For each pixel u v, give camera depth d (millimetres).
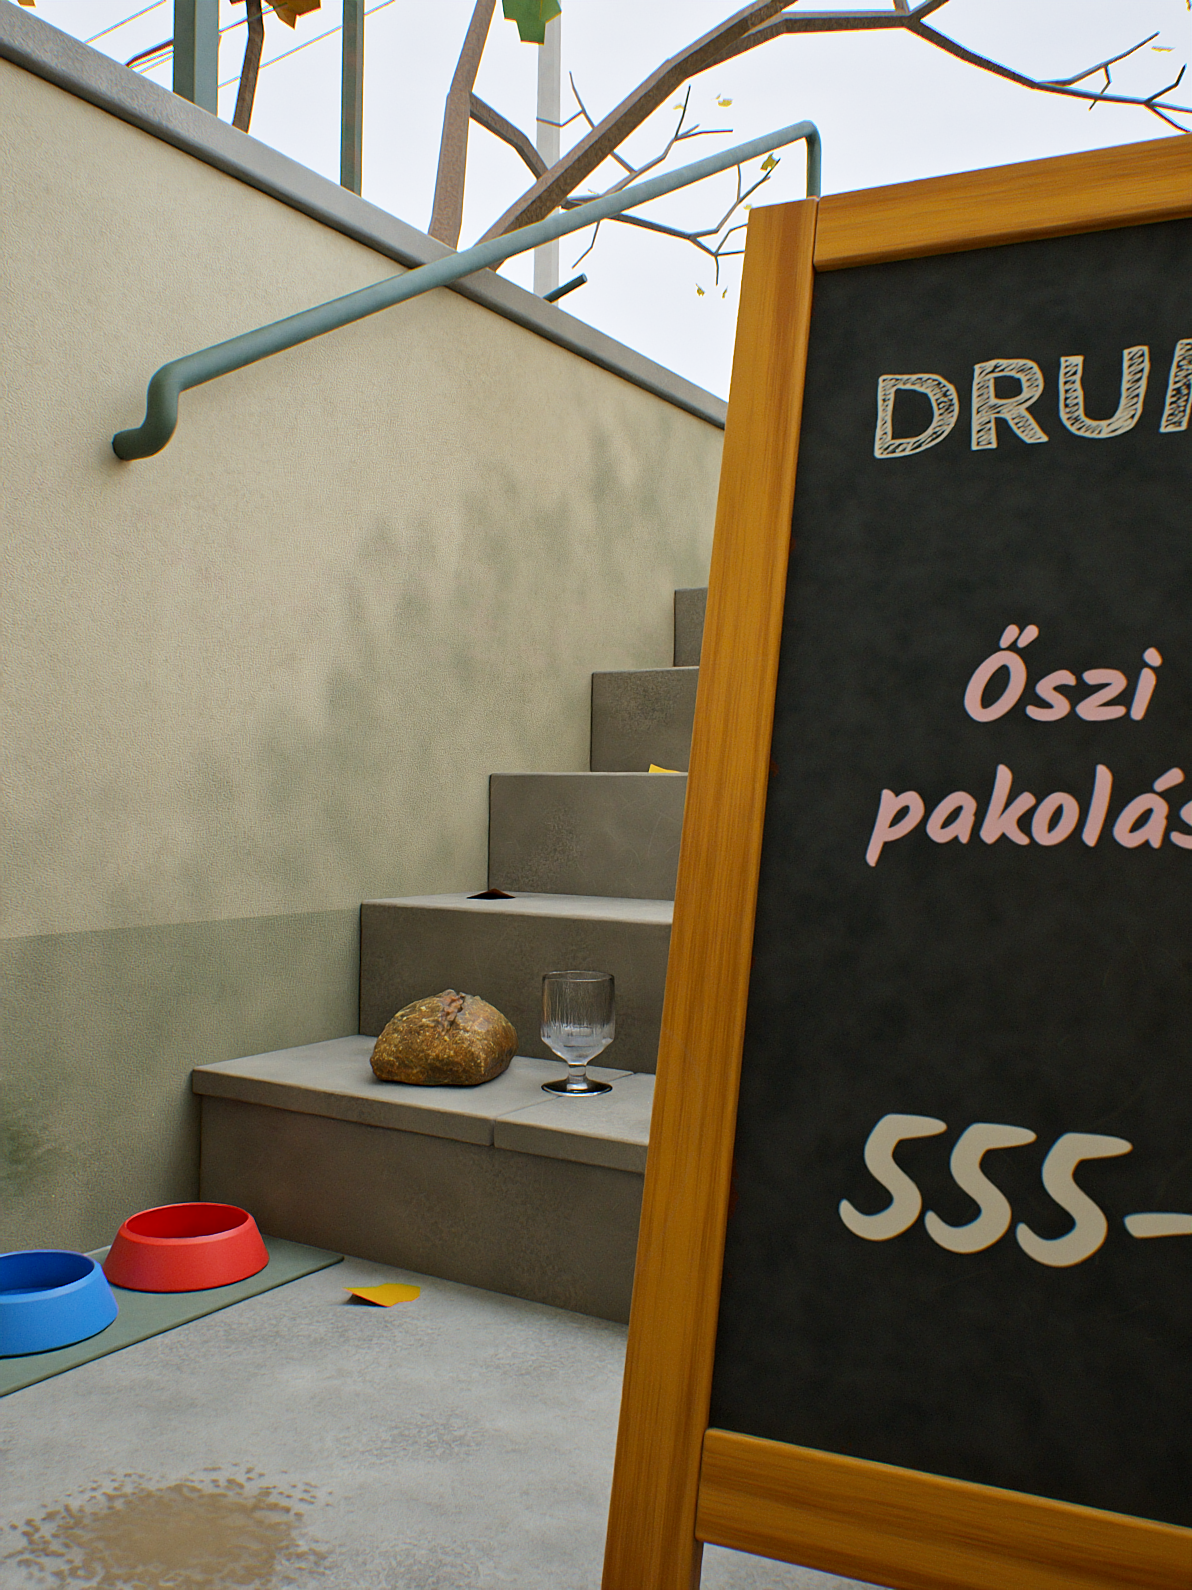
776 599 696
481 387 2033
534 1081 1522
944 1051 610
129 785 1503
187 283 1565
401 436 1881
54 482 1420
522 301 2084
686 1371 610
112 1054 1486
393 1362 1188
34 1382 1132
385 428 1853
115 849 1488
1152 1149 567
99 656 1468
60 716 1428
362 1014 1811
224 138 1584
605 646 2331
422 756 1924
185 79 1655
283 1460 1010
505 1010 1689
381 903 1798
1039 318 688
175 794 1556
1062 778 622
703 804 681
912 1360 581
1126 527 642
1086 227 687
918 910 632
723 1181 627
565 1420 1082
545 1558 884
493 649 2063
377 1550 891
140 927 1517
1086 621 637
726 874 666
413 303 1900
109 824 1481
